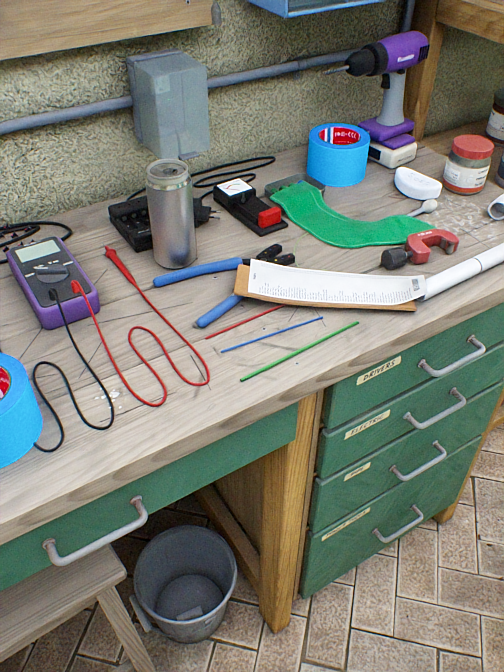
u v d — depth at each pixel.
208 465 0.798
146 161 1.118
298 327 0.854
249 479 1.296
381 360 0.859
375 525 1.287
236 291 0.869
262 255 0.956
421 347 0.928
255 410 0.760
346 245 0.999
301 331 0.848
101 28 0.901
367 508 1.202
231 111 1.152
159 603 1.460
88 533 0.742
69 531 0.719
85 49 0.945
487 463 1.779
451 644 1.404
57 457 0.686
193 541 1.434
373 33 1.226
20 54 0.862
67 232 1.024
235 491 1.419
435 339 0.938
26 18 0.840
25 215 1.051
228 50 1.076
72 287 0.835
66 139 1.013
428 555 1.565
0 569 0.690
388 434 1.050
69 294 0.839
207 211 1.028
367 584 1.506
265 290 0.892
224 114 1.149
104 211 1.074
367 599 1.478
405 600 1.479
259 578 1.379
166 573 1.469
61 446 0.697
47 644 1.393
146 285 0.920
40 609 0.896
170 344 0.825
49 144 1.002
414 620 1.443
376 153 1.207
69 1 0.857
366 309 0.885
